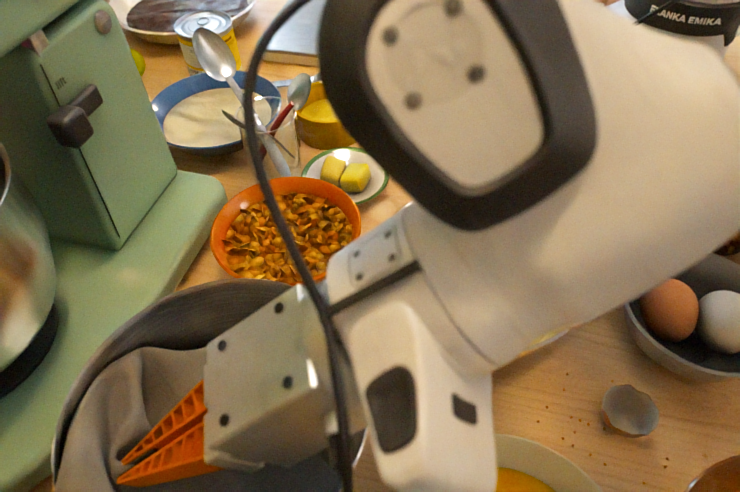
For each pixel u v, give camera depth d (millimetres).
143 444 328
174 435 318
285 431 268
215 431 266
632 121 188
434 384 212
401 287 223
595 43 187
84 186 462
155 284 487
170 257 507
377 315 223
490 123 180
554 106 175
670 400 442
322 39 200
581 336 483
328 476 369
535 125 178
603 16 191
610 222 194
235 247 496
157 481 329
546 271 203
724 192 188
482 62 175
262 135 591
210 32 567
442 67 179
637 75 188
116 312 467
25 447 392
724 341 423
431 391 209
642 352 471
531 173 184
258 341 278
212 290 417
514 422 432
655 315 440
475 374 237
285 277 476
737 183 187
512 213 198
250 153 229
